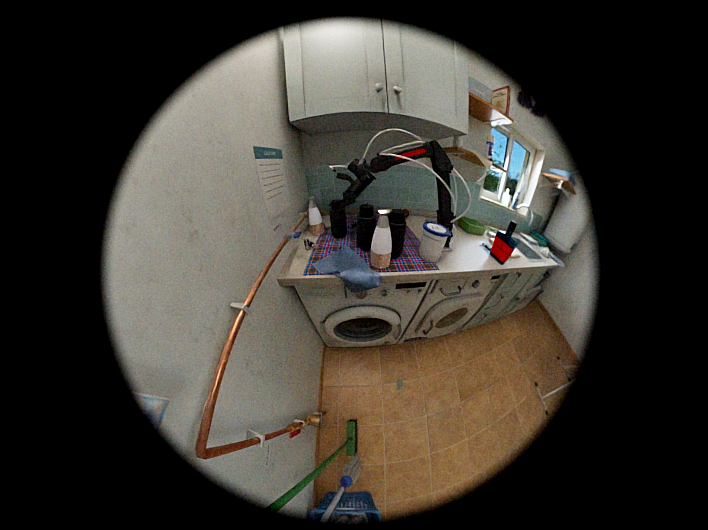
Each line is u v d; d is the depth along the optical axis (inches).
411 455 13.26
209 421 2.37
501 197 28.95
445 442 13.43
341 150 24.88
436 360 35.15
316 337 35.53
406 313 28.06
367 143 23.55
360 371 36.43
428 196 31.10
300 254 22.52
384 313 25.10
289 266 20.25
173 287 3.91
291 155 19.57
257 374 10.64
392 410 25.59
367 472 11.01
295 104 10.18
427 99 8.75
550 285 26.04
